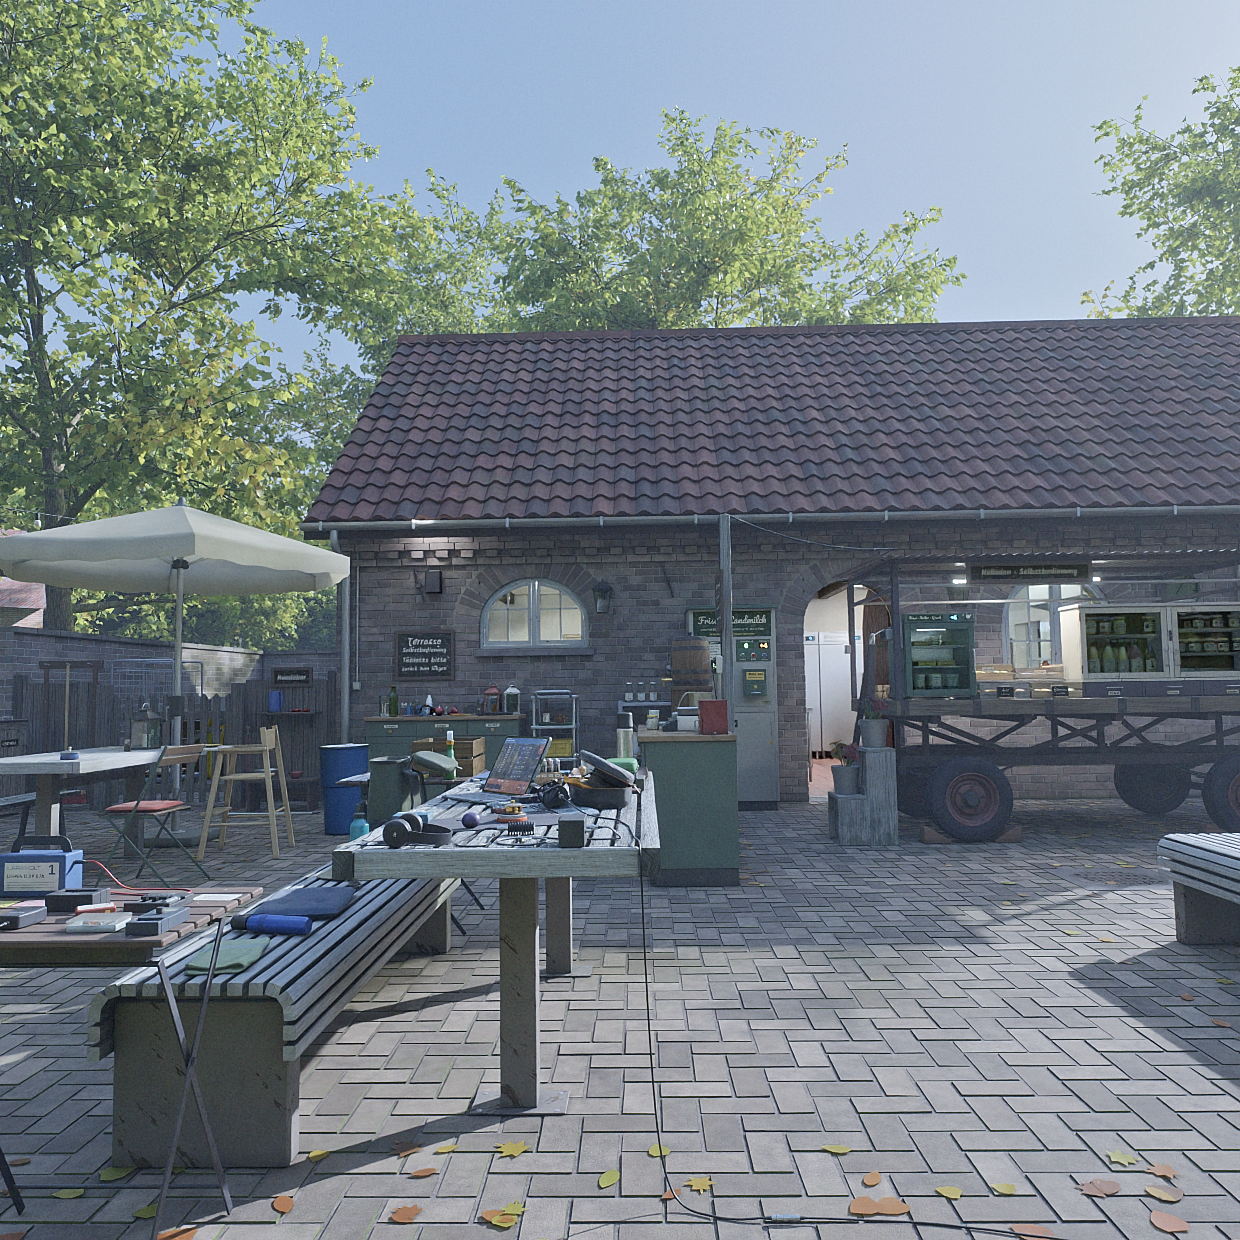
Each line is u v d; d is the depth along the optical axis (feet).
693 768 18.013
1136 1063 9.298
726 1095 8.702
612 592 31.345
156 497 69.057
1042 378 37.676
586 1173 7.362
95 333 60.201
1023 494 30.251
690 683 22.785
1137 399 35.880
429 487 31.702
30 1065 9.656
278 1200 6.994
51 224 64.618
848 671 48.553
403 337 42.790
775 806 28.645
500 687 31.212
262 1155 7.488
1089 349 40.014
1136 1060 9.375
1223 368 37.837
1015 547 31.016
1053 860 19.980
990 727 30.723
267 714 30.747
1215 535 30.755
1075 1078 8.959
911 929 14.510
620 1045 9.952
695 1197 6.973
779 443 33.560
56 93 64.016
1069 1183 7.086
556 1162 7.516
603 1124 8.161
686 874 17.887
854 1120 8.176
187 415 63.172
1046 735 30.656
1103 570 24.838
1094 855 20.498
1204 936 13.443
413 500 31.117
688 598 31.268
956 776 22.303
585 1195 7.021
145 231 74.011
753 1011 10.953
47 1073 9.436
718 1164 7.452
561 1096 8.679
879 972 12.349
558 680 31.165
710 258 88.337
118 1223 6.756
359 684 31.174
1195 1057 9.434
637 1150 7.705
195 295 84.684
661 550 31.164
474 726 29.248
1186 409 35.142
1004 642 30.979
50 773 18.056
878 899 16.589
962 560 22.607
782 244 101.215
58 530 21.771
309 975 7.876
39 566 25.253
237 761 31.129
